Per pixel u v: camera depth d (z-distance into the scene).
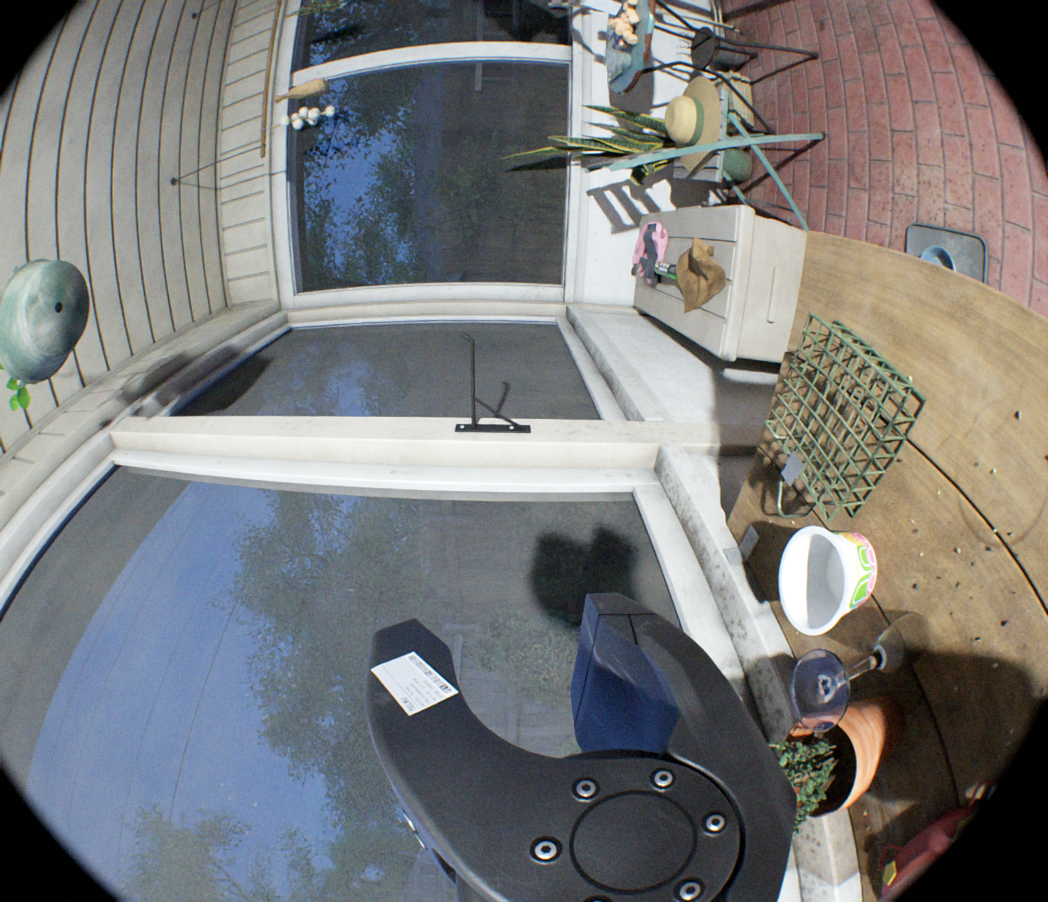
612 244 1.663
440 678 0.085
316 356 1.368
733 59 0.969
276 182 1.442
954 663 0.090
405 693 0.079
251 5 0.781
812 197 0.910
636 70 0.811
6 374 0.395
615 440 0.698
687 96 0.928
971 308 0.106
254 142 1.296
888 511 0.204
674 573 0.490
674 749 0.058
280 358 1.367
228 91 1.089
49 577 0.333
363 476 0.672
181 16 0.473
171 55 0.604
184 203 1.173
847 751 0.126
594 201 1.561
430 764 0.057
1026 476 0.061
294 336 1.638
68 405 0.711
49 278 0.232
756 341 0.935
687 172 1.102
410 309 1.732
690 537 0.541
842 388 0.274
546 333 1.622
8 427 0.419
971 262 0.326
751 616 0.356
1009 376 0.077
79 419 0.639
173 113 0.839
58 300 0.264
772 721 0.262
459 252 3.812
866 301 0.224
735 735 0.057
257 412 0.967
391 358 1.327
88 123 0.400
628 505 0.681
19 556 0.292
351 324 1.734
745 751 0.052
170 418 0.741
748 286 0.864
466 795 0.050
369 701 0.076
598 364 1.157
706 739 0.058
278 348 1.486
